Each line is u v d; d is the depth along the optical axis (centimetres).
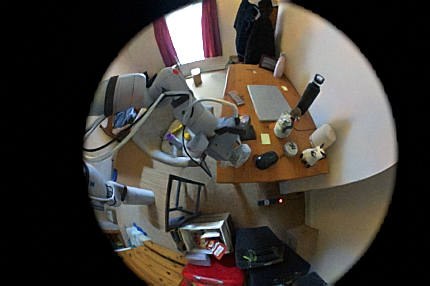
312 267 35.8
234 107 15.8
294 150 35.5
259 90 52.4
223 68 208.2
